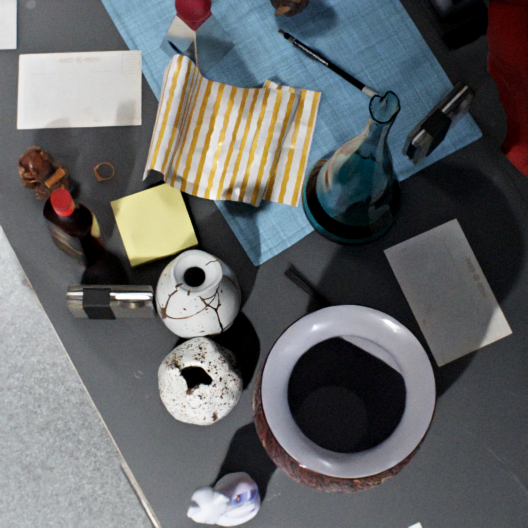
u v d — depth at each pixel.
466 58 1.519
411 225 1.463
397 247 1.455
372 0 1.535
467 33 1.528
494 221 1.466
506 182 1.479
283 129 1.471
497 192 1.475
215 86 1.500
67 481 2.228
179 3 1.392
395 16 1.530
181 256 1.292
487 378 1.417
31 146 1.480
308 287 1.433
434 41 1.524
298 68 1.507
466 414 1.406
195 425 1.398
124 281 1.440
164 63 1.509
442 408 1.407
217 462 1.388
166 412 1.401
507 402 1.410
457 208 1.469
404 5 1.536
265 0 1.532
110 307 1.369
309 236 1.457
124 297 1.368
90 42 1.516
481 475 1.388
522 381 1.417
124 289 1.369
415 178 1.478
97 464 2.238
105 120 1.488
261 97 1.481
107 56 1.509
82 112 1.491
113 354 1.417
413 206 1.469
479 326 1.432
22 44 1.514
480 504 1.379
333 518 1.373
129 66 1.506
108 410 1.401
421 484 1.385
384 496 1.380
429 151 1.460
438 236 1.459
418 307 1.437
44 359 2.286
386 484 1.384
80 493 2.223
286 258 1.450
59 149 1.480
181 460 1.387
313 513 1.374
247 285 1.441
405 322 1.433
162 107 1.439
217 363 1.338
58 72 1.504
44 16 1.524
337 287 1.442
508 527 1.373
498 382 1.416
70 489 2.225
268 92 1.481
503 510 1.378
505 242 1.459
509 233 1.462
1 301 2.313
